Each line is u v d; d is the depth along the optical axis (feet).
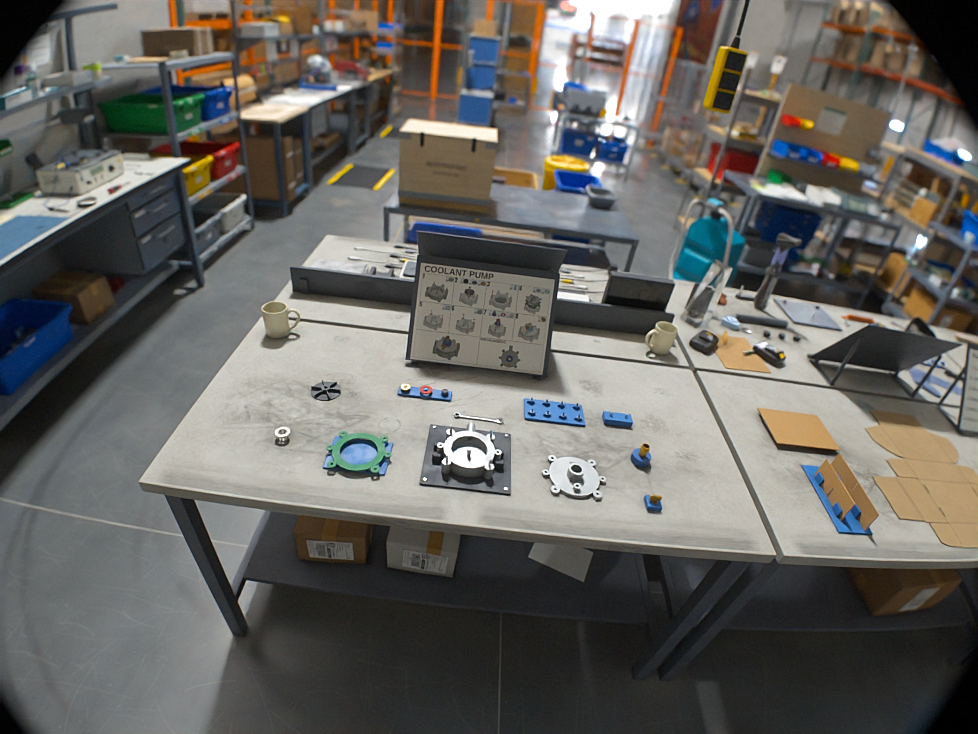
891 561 3.641
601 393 4.990
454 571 5.619
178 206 9.952
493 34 20.950
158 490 3.527
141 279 10.042
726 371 5.605
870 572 5.712
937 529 3.929
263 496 3.541
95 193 7.726
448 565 5.395
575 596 5.530
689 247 13.446
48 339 7.540
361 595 5.296
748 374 5.612
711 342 5.874
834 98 13.116
